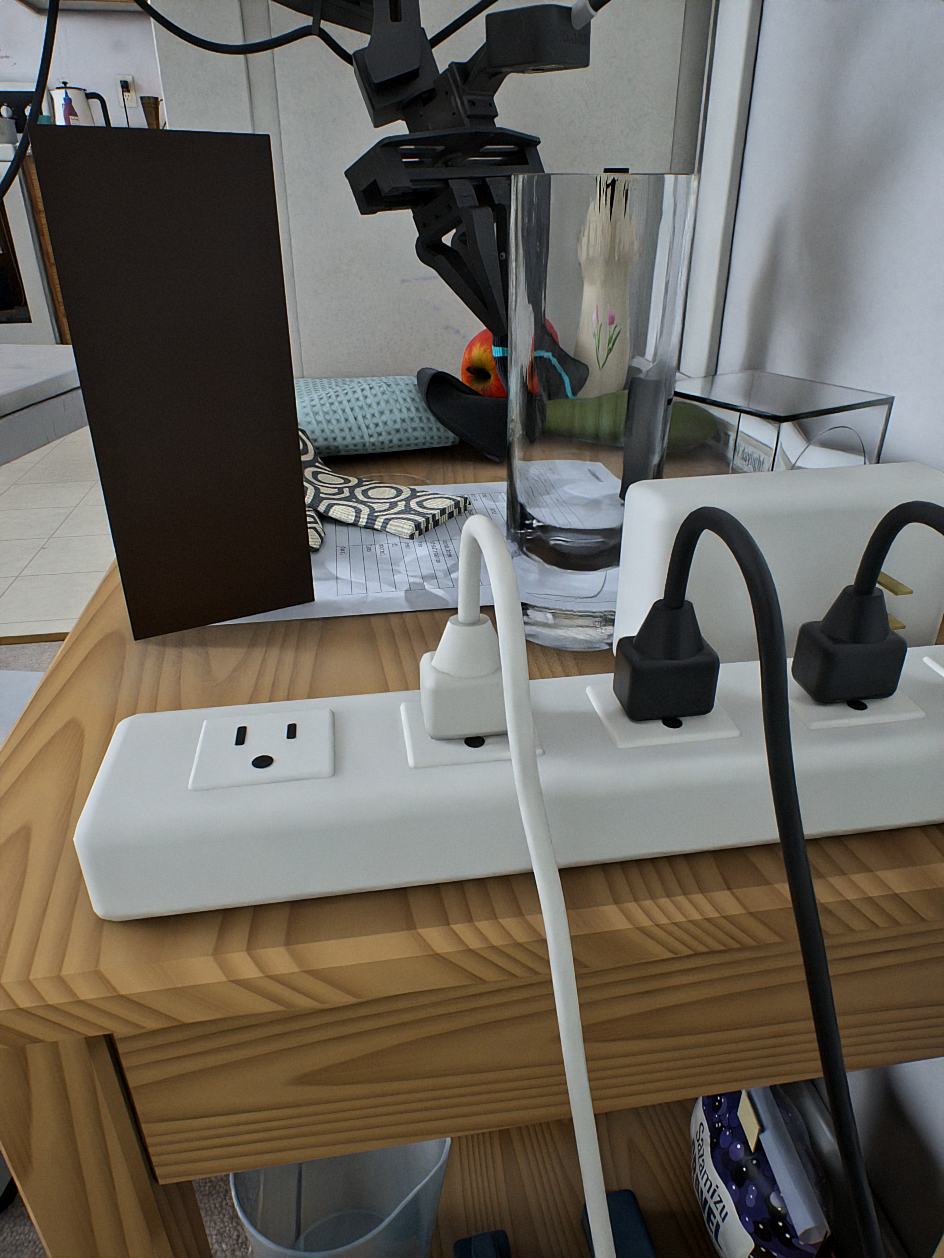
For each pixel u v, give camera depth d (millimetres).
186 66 652
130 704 279
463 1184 590
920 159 461
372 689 287
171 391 287
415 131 508
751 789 202
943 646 252
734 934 204
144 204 262
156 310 275
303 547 335
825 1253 454
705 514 179
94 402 276
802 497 258
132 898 187
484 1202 579
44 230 3154
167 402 288
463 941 192
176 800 187
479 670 197
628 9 662
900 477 273
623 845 204
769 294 631
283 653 310
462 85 477
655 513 253
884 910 209
